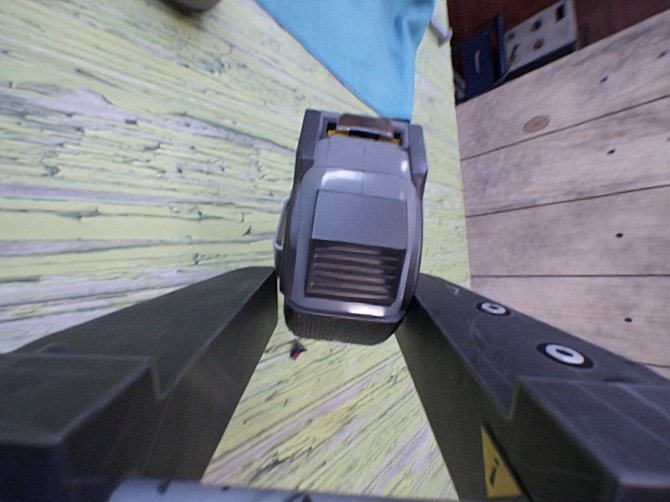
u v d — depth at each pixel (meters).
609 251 0.416
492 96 0.545
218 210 0.151
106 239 0.116
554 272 0.463
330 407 0.200
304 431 0.182
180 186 0.138
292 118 0.193
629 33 0.410
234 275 0.093
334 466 0.199
